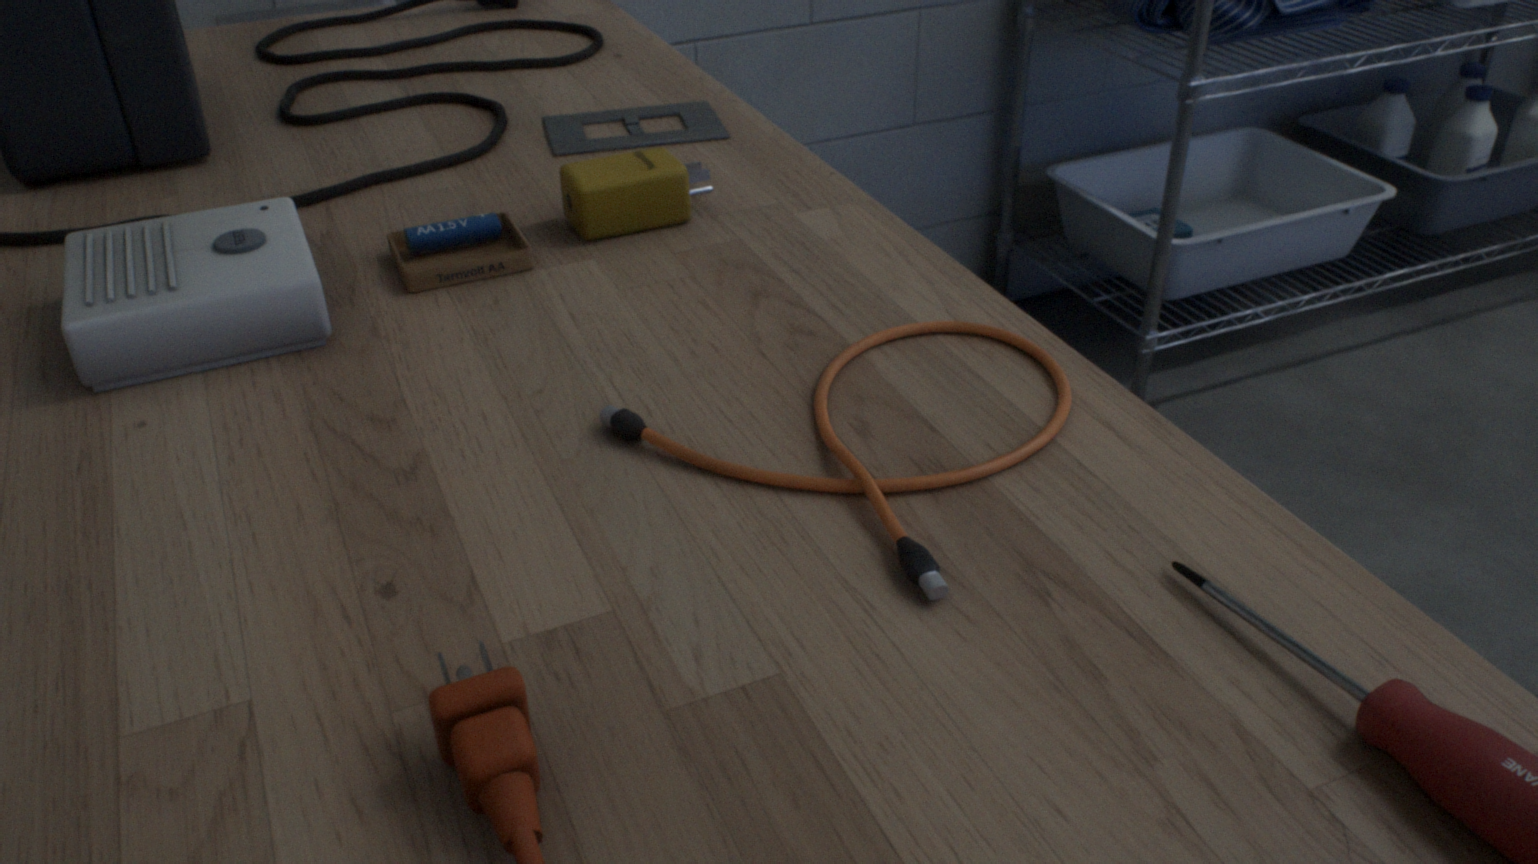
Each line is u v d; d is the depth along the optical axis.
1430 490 1.996
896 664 0.417
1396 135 2.409
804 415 0.545
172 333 0.569
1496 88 2.647
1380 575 1.827
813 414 0.545
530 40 1.018
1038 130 2.361
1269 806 0.366
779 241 0.692
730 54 2.032
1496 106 2.639
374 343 0.604
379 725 0.398
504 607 0.444
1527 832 0.335
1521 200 2.399
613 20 1.062
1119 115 2.422
